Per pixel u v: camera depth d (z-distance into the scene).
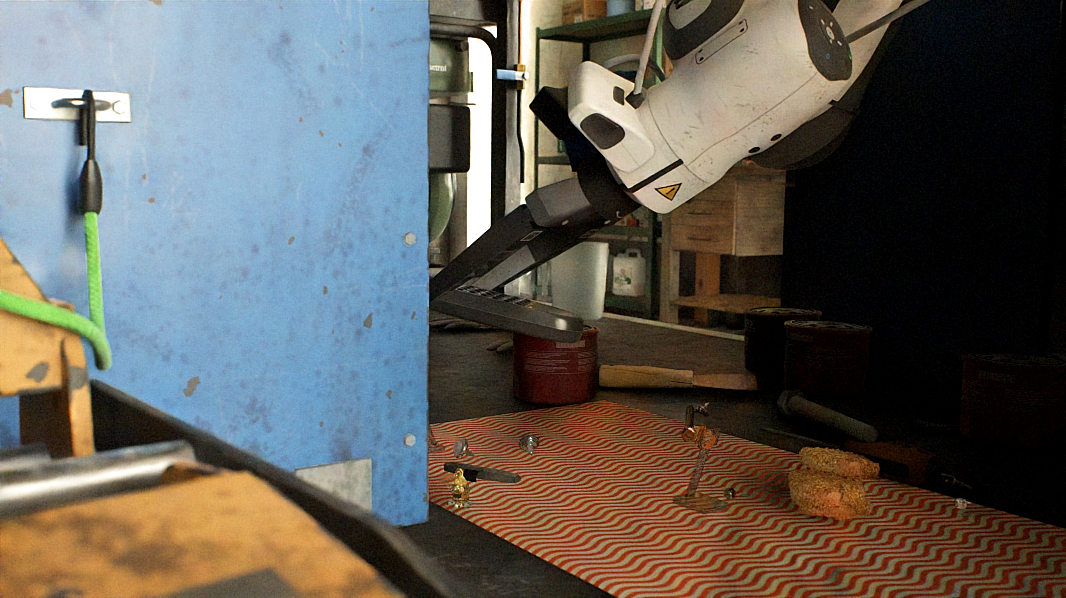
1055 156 1.156
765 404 1.186
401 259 0.653
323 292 0.625
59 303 0.393
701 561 0.682
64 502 0.325
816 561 0.684
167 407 0.578
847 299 1.389
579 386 1.149
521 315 0.878
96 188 0.518
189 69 0.567
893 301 1.330
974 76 1.223
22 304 0.366
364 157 0.632
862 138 1.356
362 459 0.647
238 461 0.327
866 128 1.350
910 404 1.195
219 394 0.594
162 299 0.571
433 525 0.752
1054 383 0.959
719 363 1.458
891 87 1.316
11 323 0.373
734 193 5.066
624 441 0.999
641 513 0.780
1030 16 1.164
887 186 1.329
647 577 0.653
